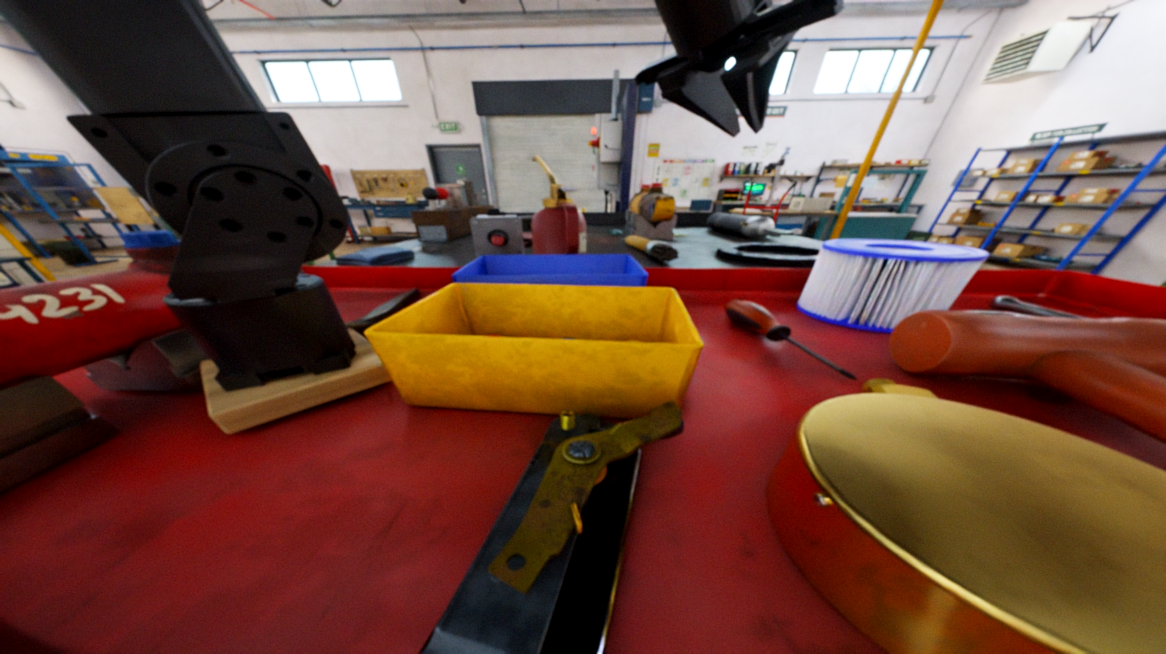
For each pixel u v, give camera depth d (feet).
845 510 0.286
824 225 15.585
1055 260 13.081
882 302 0.926
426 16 15.780
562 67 17.858
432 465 0.485
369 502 0.427
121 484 0.455
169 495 0.438
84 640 0.296
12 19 0.318
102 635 0.299
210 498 0.434
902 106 18.241
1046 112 14.296
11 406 0.444
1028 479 0.310
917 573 0.243
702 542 0.377
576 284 0.868
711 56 0.861
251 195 0.431
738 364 0.765
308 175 0.480
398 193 21.777
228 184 0.414
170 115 0.396
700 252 2.042
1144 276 11.656
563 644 0.283
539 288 0.764
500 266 1.149
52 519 0.406
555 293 0.766
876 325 0.938
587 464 0.360
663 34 16.945
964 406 0.416
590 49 17.391
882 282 0.875
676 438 0.536
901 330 0.735
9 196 17.088
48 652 0.288
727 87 0.876
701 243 2.398
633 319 0.781
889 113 11.840
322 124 19.825
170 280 0.423
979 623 0.223
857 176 13.145
